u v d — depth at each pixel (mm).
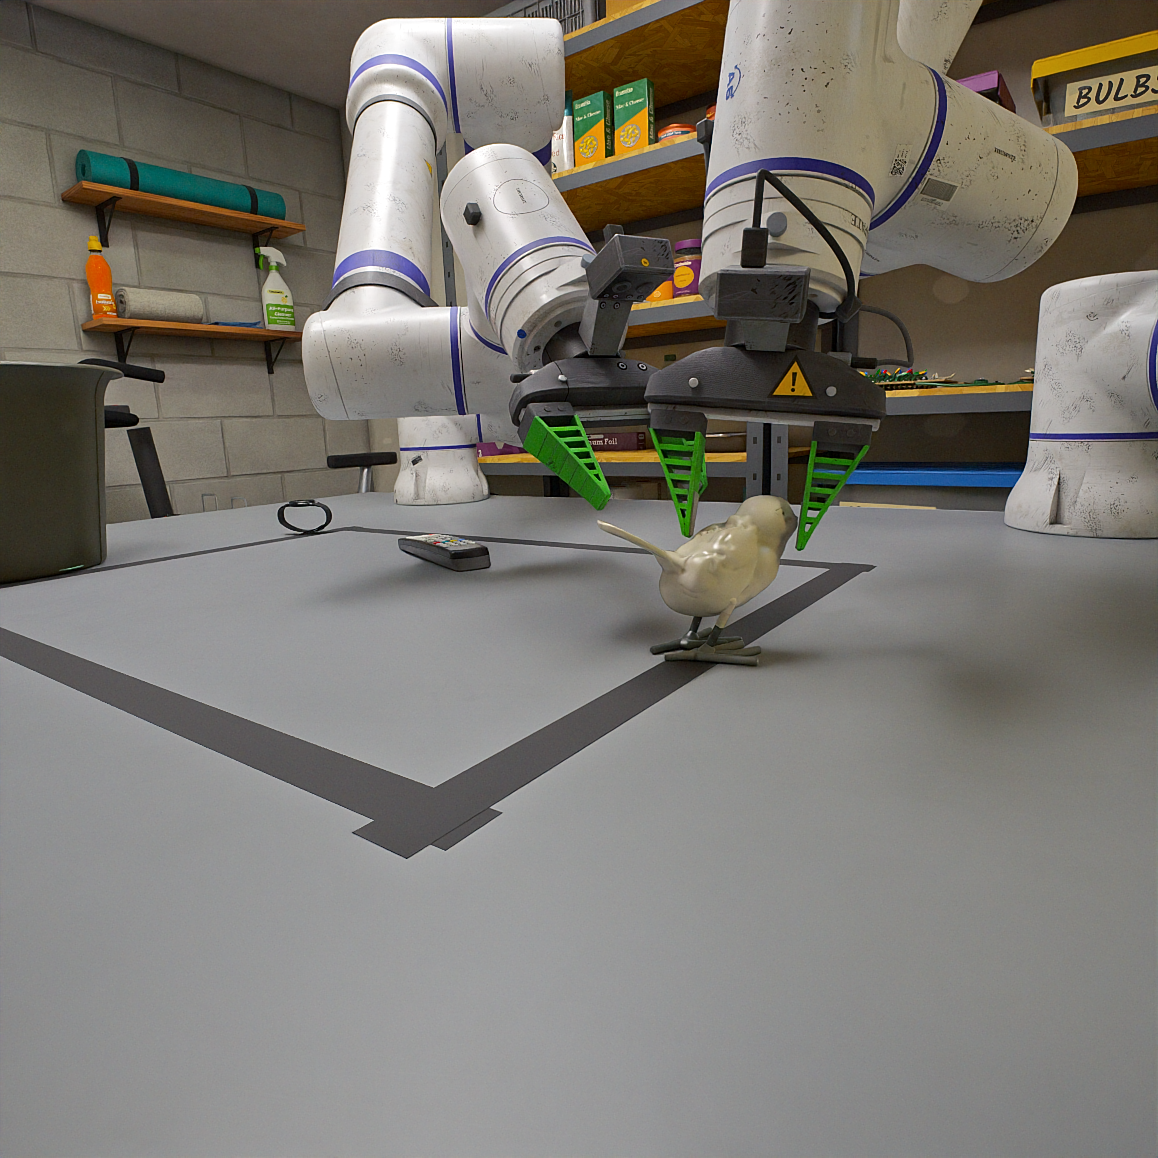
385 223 730
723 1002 182
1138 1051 161
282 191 2578
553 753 327
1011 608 533
